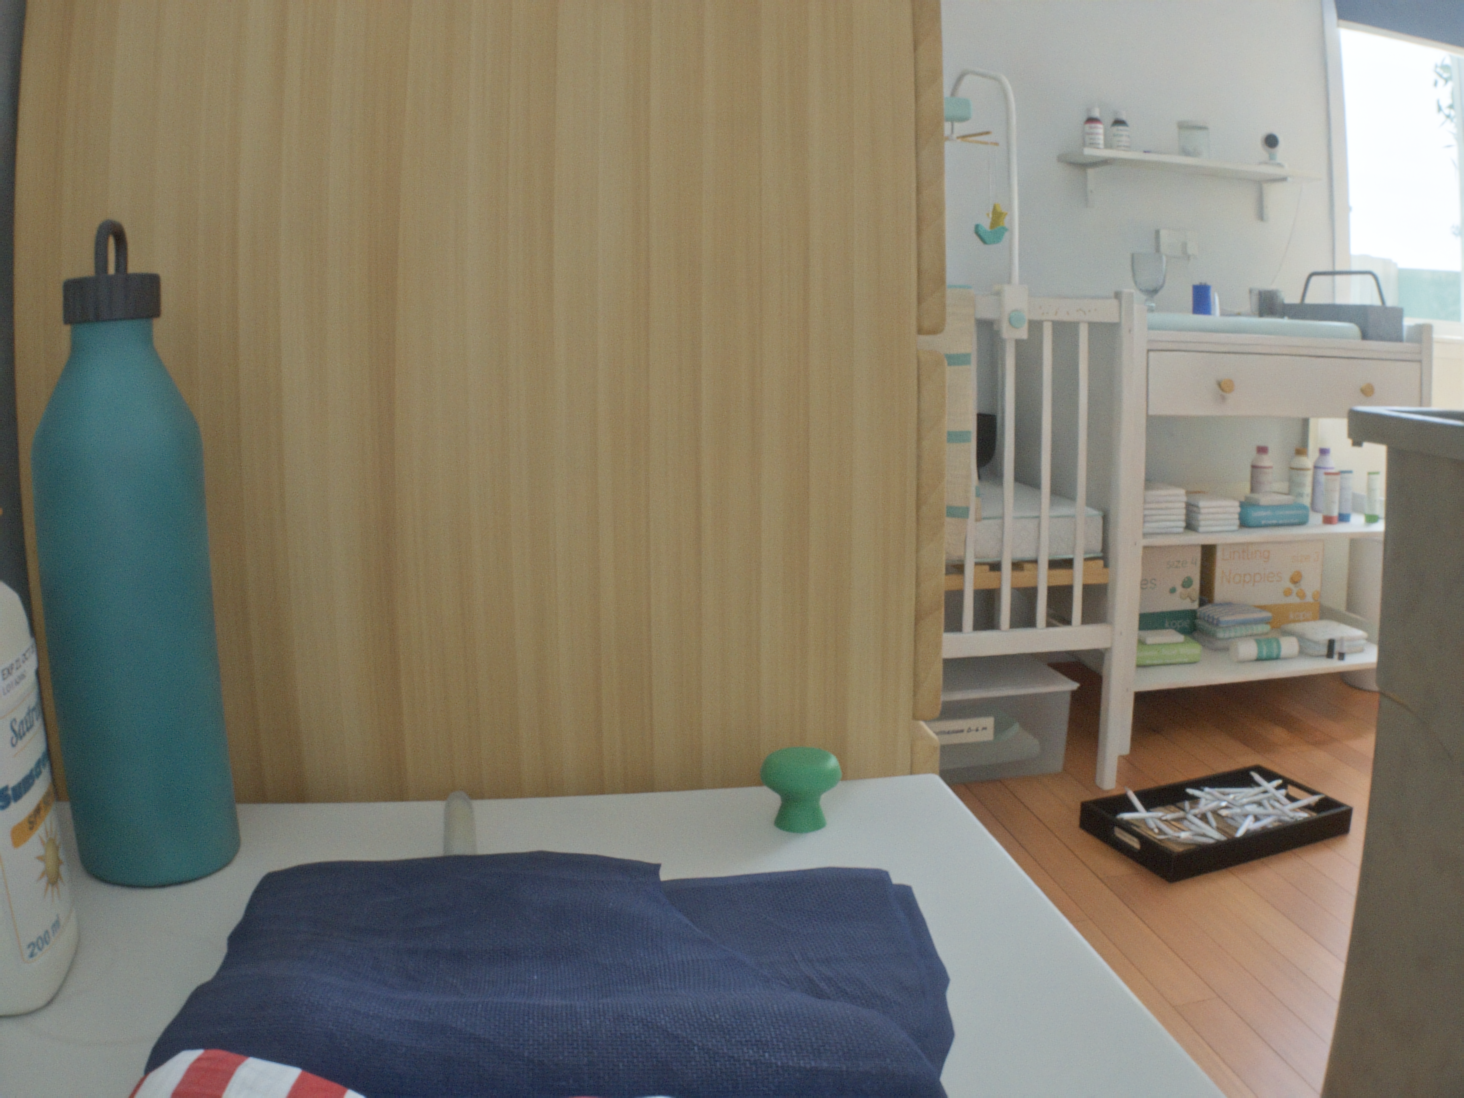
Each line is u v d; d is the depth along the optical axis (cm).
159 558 43.5
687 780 60.0
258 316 53.5
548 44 53.6
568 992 35.1
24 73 49.5
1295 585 316.8
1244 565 313.9
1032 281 313.0
